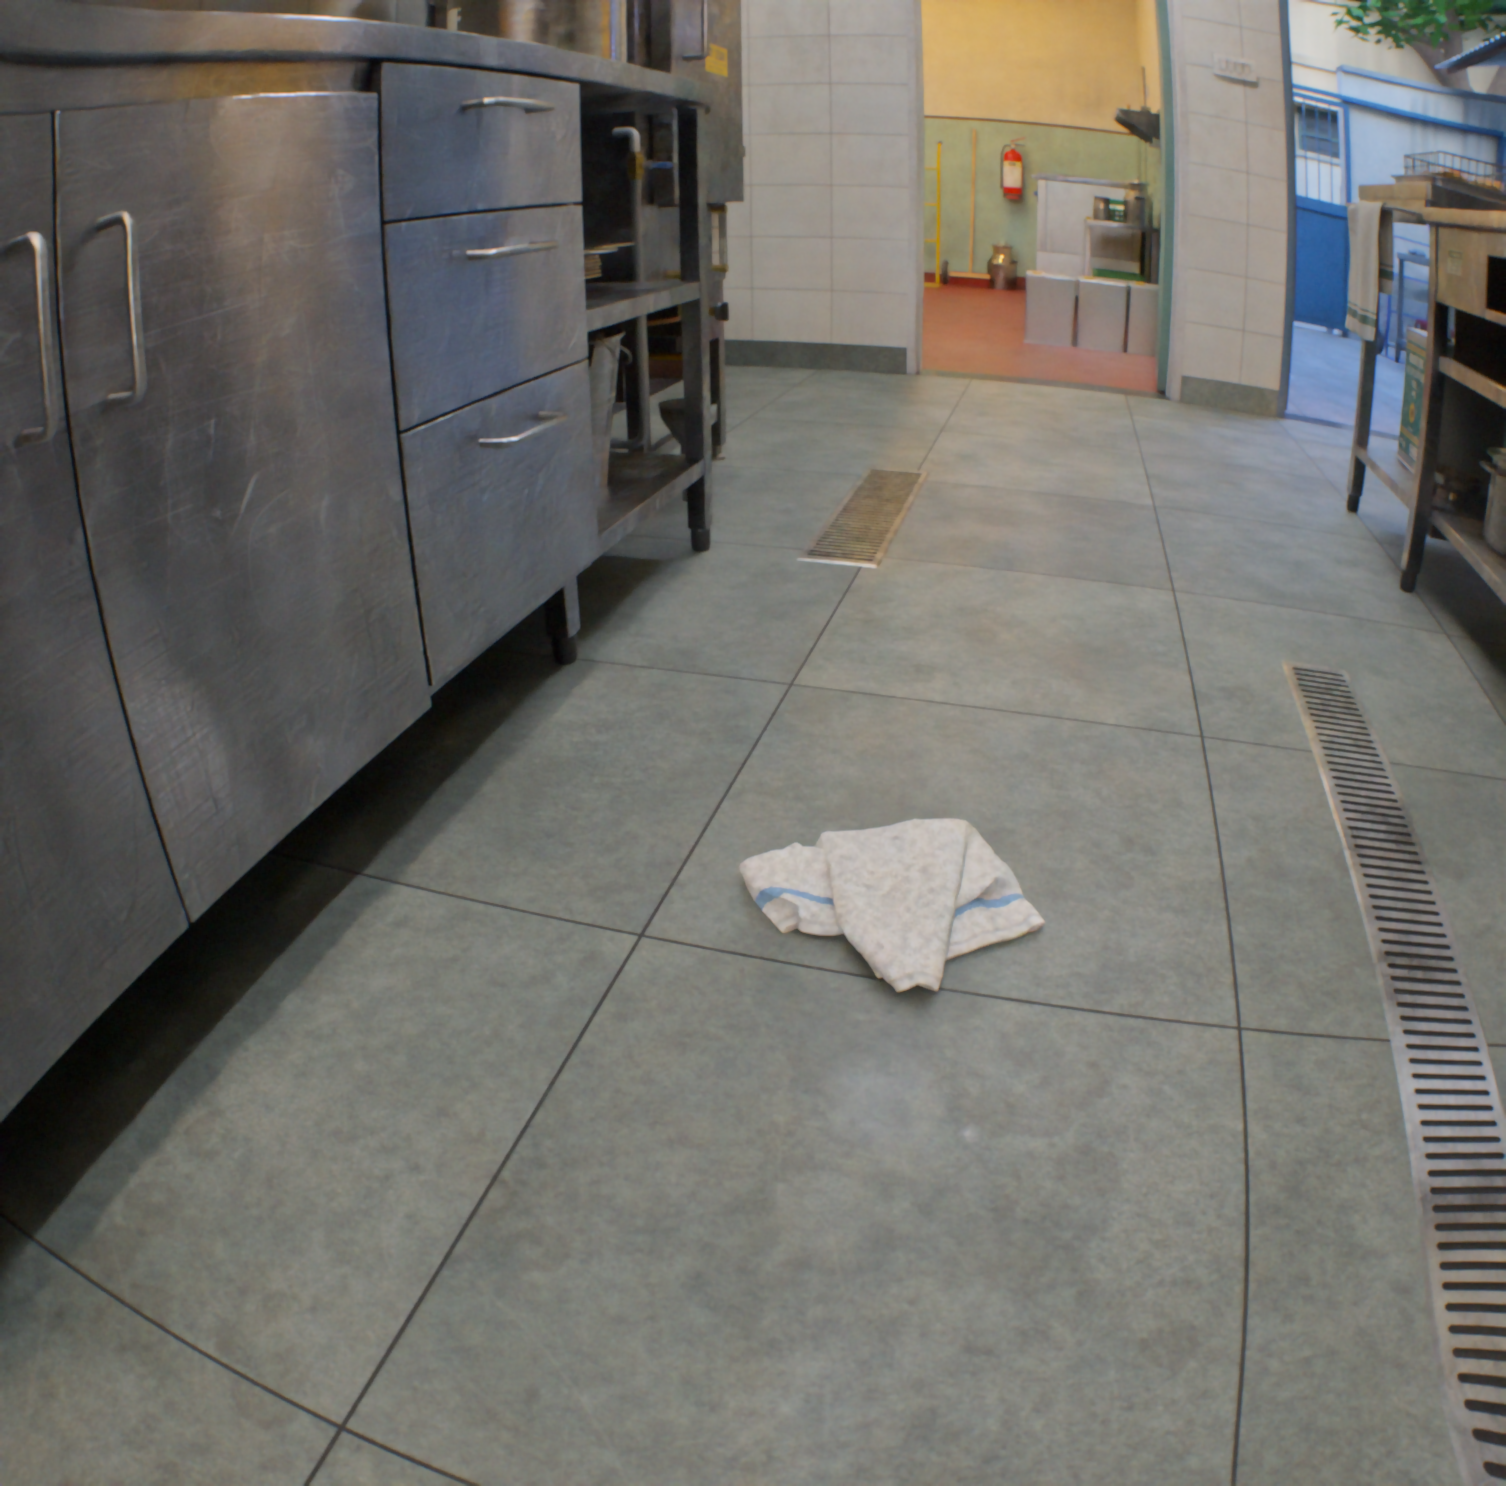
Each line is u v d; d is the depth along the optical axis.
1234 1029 0.855
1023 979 0.935
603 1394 0.580
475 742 1.344
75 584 0.609
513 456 1.183
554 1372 0.593
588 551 1.418
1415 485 1.744
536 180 1.112
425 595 1.051
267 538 0.804
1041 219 6.144
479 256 1.006
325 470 0.863
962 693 1.446
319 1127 0.777
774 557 1.944
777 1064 0.853
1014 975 0.941
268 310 0.748
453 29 1.371
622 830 1.164
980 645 1.587
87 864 0.647
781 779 1.254
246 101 0.644
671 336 2.281
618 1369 0.598
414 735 1.362
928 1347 0.608
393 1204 0.714
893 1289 0.653
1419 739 1.307
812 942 0.992
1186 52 2.852
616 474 1.800
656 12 1.725
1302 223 6.517
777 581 1.833
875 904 0.986
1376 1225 0.635
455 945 0.989
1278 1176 0.702
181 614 0.720
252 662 0.809
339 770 0.946
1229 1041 0.843
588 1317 0.635
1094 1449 0.517
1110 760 1.279
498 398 1.128
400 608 1.010
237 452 0.750
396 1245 0.680
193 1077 0.813
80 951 0.641
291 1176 0.728
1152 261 5.471
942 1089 0.821
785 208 3.584
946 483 2.397
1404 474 2.001
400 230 0.892
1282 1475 0.467
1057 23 6.416
